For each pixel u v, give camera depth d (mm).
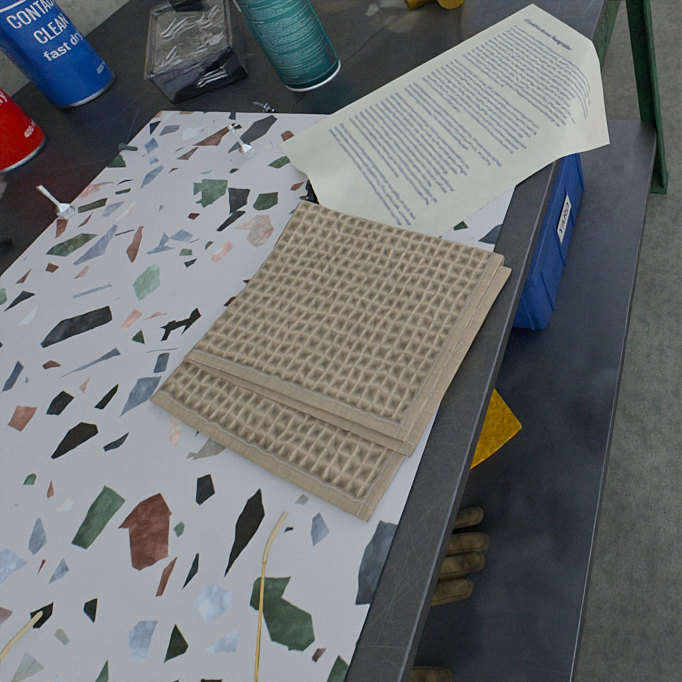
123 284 505
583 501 958
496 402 1085
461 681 827
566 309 1199
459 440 378
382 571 335
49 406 435
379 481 362
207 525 363
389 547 341
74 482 393
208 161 601
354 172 556
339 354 420
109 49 794
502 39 675
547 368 1120
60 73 683
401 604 323
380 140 585
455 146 563
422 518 351
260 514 363
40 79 680
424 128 587
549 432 1039
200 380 427
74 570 356
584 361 1119
